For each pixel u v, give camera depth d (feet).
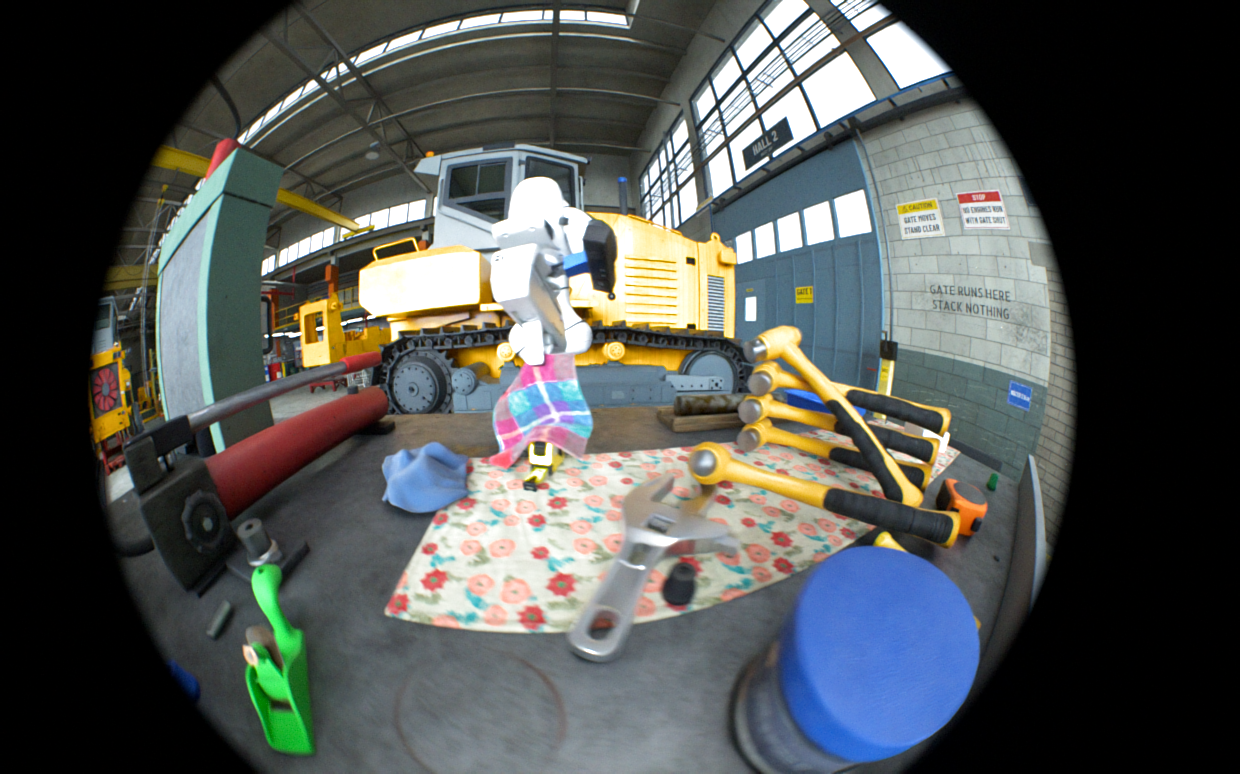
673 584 0.484
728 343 8.750
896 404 0.669
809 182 7.701
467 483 0.989
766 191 10.777
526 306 0.913
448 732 0.194
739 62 7.527
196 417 0.294
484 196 7.788
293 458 0.743
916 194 2.983
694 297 9.720
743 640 0.361
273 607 0.221
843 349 8.365
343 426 1.117
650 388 8.592
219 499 0.325
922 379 4.864
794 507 0.742
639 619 0.454
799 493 0.637
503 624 0.438
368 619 0.371
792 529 0.643
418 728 0.183
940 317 3.736
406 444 1.339
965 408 3.005
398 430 1.547
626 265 9.155
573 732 0.228
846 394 0.848
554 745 0.203
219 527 0.276
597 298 9.382
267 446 0.616
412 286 6.959
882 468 0.582
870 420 1.499
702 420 1.529
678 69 13.968
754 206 12.164
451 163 7.249
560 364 1.095
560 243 1.101
